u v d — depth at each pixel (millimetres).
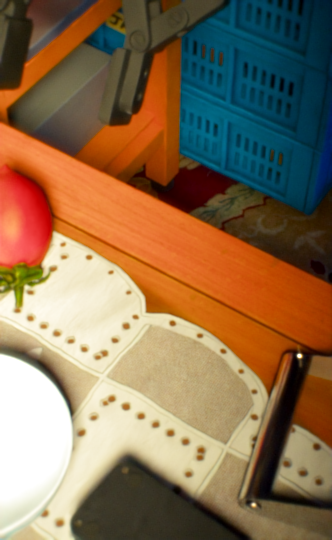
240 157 1417
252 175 1429
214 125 1405
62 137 1232
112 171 1287
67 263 726
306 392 666
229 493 618
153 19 508
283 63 1241
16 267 683
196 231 749
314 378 673
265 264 730
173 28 505
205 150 1452
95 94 1253
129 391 660
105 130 1313
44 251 695
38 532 602
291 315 703
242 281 721
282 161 1373
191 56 1334
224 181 1463
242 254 736
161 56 1245
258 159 1398
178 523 567
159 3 523
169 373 670
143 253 735
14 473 612
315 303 709
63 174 783
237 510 615
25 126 1174
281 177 1397
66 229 750
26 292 708
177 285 719
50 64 1029
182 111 1423
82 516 570
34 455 613
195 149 1461
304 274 725
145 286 718
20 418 621
